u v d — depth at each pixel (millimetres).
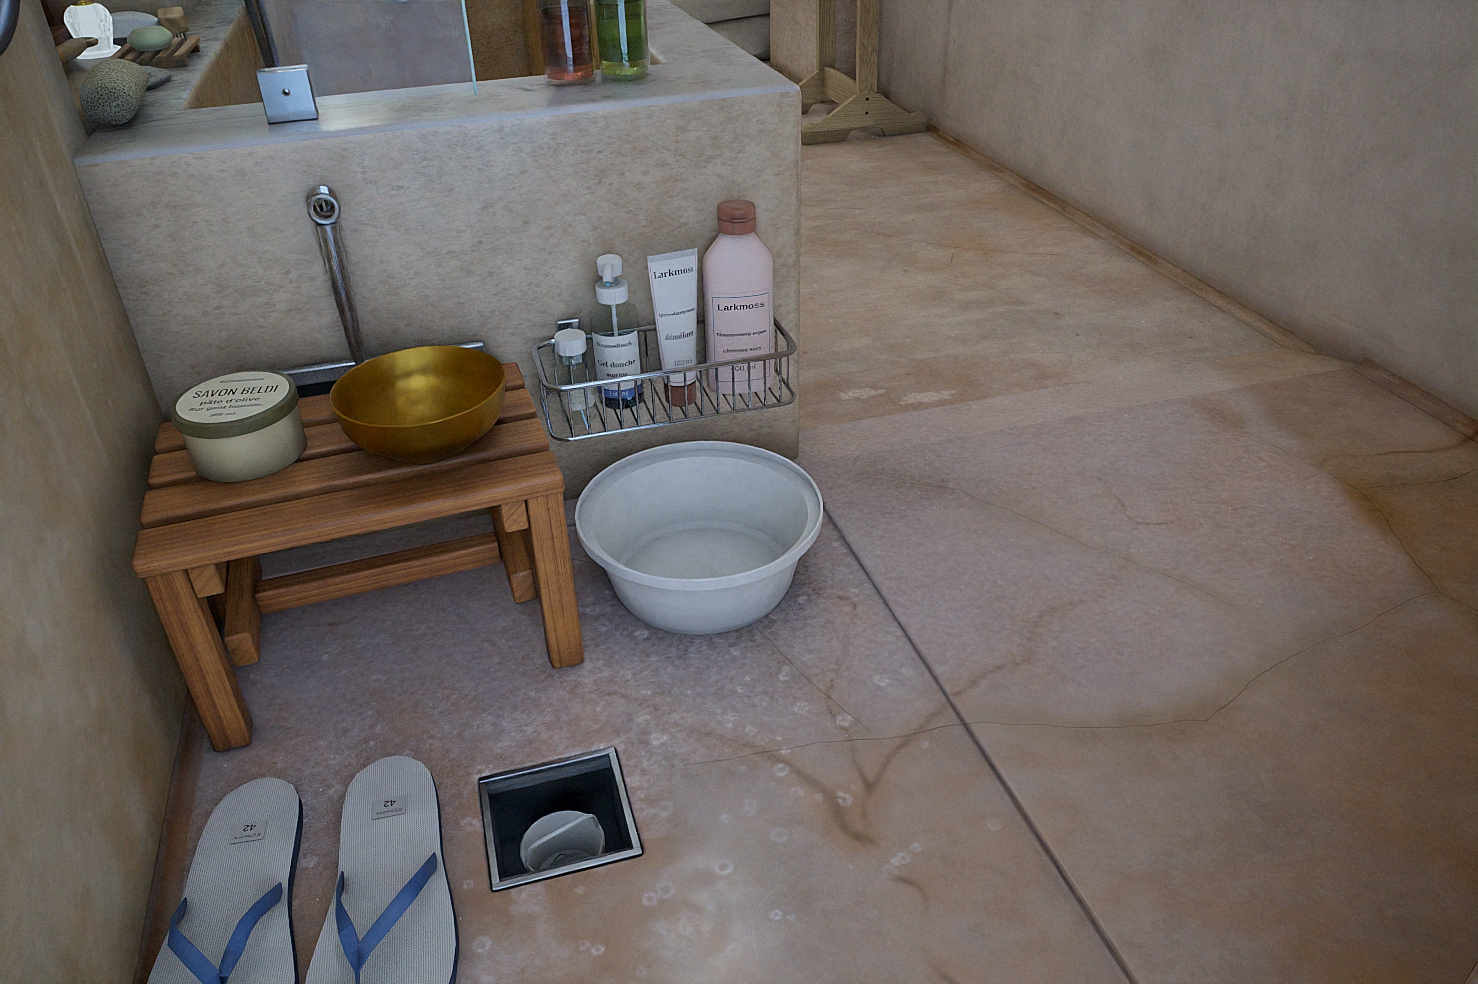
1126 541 1156
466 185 1040
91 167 942
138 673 873
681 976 759
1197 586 1089
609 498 1140
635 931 790
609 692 1000
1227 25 1603
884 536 1177
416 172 1021
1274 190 1572
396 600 1124
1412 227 1356
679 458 1184
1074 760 902
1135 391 1458
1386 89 1357
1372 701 947
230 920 792
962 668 999
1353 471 1257
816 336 1662
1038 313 1710
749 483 1181
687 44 1263
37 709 679
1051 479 1262
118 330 981
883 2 2734
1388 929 760
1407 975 730
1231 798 863
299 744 956
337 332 1081
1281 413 1375
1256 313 1652
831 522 1216
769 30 3268
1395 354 1416
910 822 866
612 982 757
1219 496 1222
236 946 737
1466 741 905
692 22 1381
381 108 1048
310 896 823
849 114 2528
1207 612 1055
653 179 1088
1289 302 1582
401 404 986
